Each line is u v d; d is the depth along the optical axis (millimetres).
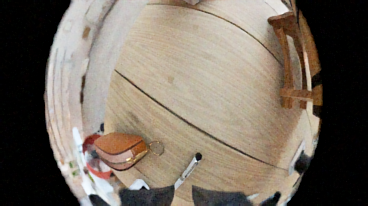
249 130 110
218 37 117
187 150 132
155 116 142
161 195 50
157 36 139
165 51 136
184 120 136
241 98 113
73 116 1320
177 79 133
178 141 135
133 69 151
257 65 105
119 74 163
